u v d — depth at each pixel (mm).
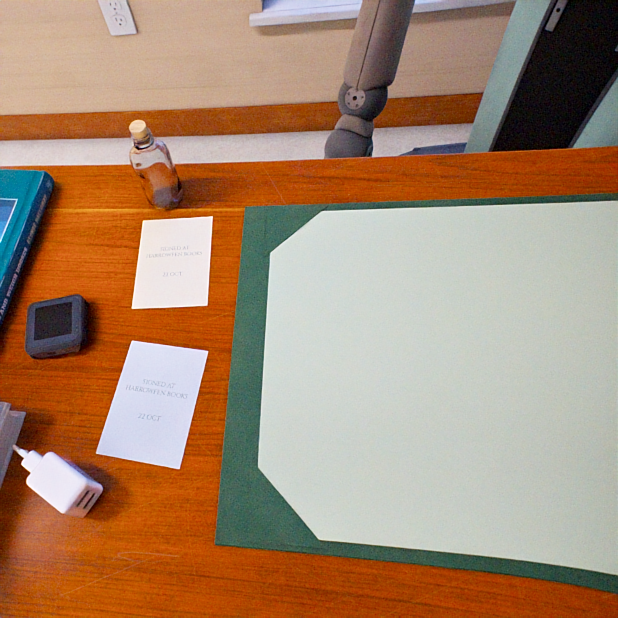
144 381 482
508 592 373
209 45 1376
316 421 440
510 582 375
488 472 404
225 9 1287
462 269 482
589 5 735
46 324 506
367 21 766
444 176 535
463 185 527
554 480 396
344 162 562
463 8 1233
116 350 502
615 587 366
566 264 470
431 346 454
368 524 400
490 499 396
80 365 500
